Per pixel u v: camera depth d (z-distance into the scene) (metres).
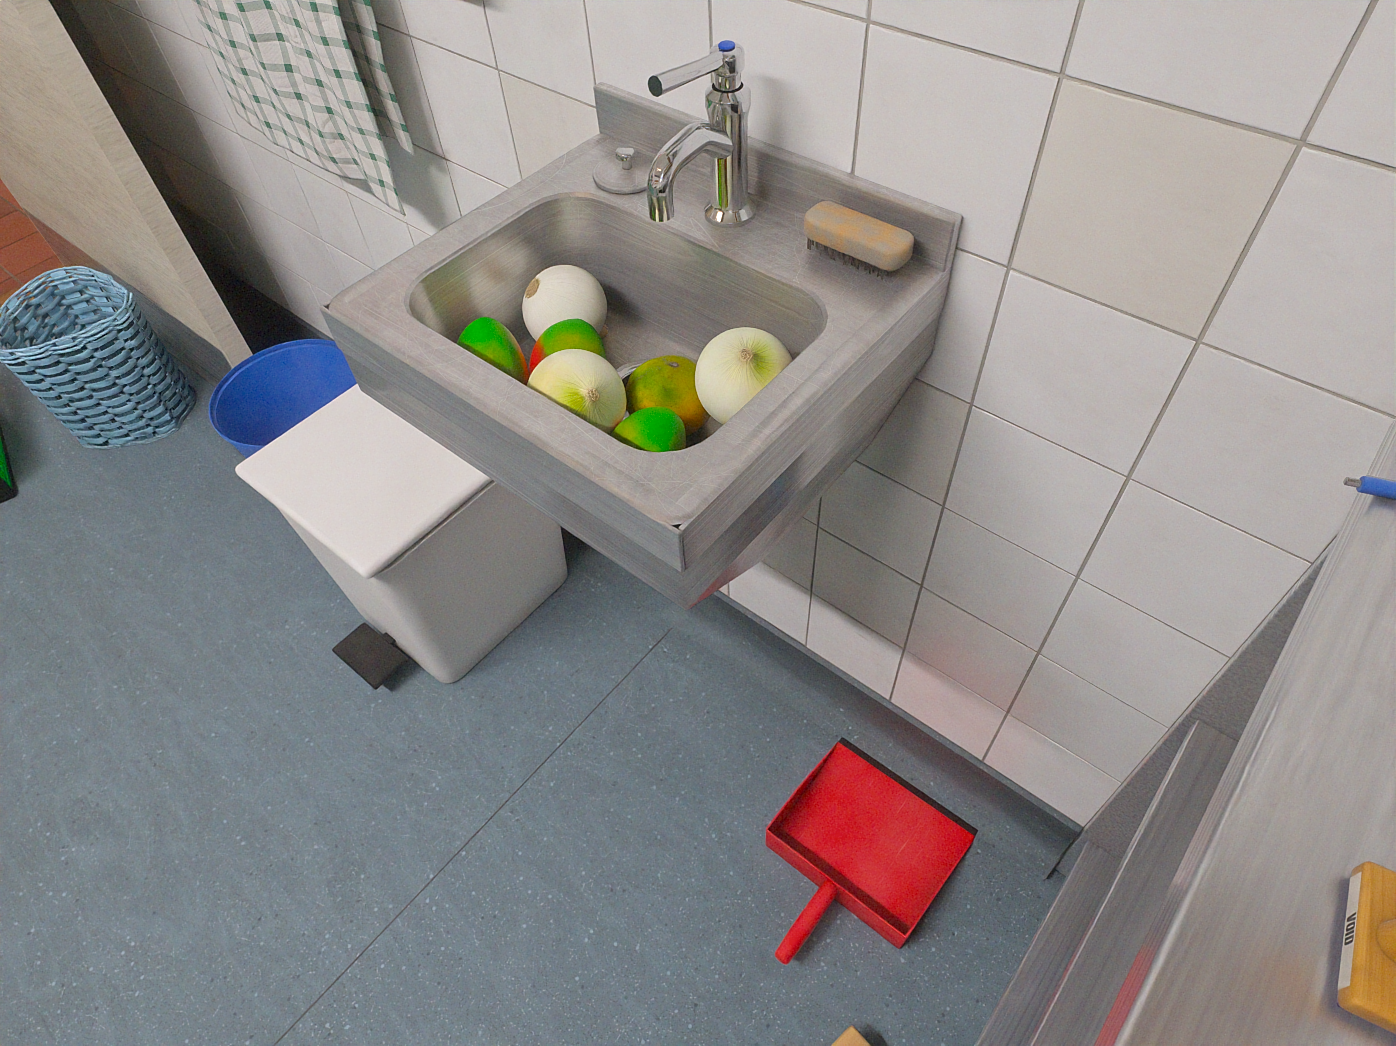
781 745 1.407
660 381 0.745
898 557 1.066
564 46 0.876
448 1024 1.181
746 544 0.686
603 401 0.708
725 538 0.648
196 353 1.880
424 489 1.239
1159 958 0.368
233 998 1.212
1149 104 0.569
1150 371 0.689
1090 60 0.574
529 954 1.231
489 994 1.202
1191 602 0.813
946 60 0.635
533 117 0.977
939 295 0.752
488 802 1.369
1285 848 0.392
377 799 1.379
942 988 1.184
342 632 1.573
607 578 1.621
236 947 1.253
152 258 1.616
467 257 0.792
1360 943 0.353
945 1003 1.173
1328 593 0.474
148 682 1.526
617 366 0.862
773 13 0.702
